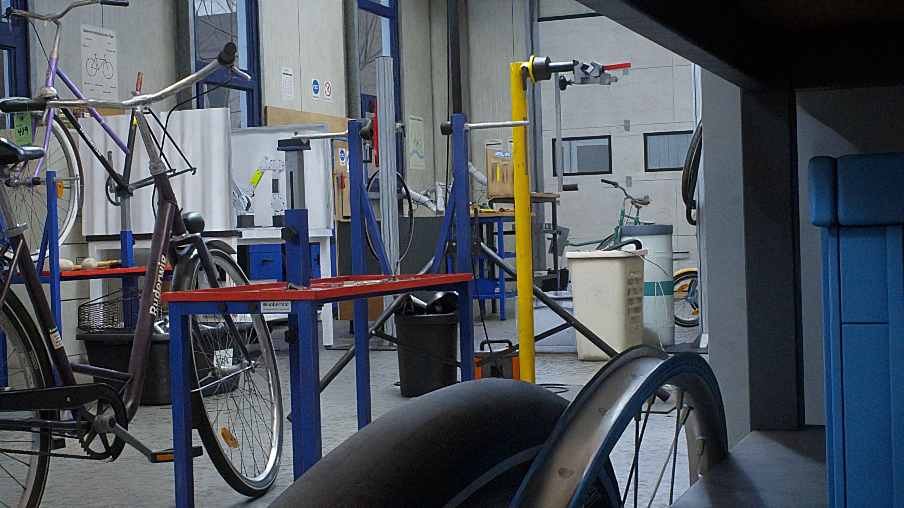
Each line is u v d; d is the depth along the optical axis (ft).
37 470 9.454
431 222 31.416
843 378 1.637
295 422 10.003
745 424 3.537
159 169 11.234
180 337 9.388
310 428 9.035
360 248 12.125
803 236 3.469
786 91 3.106
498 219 34.843
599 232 48.200
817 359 3.465
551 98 48.715
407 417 1.592
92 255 25.244
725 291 3.546
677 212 47.151
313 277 35.927
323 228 28.056
